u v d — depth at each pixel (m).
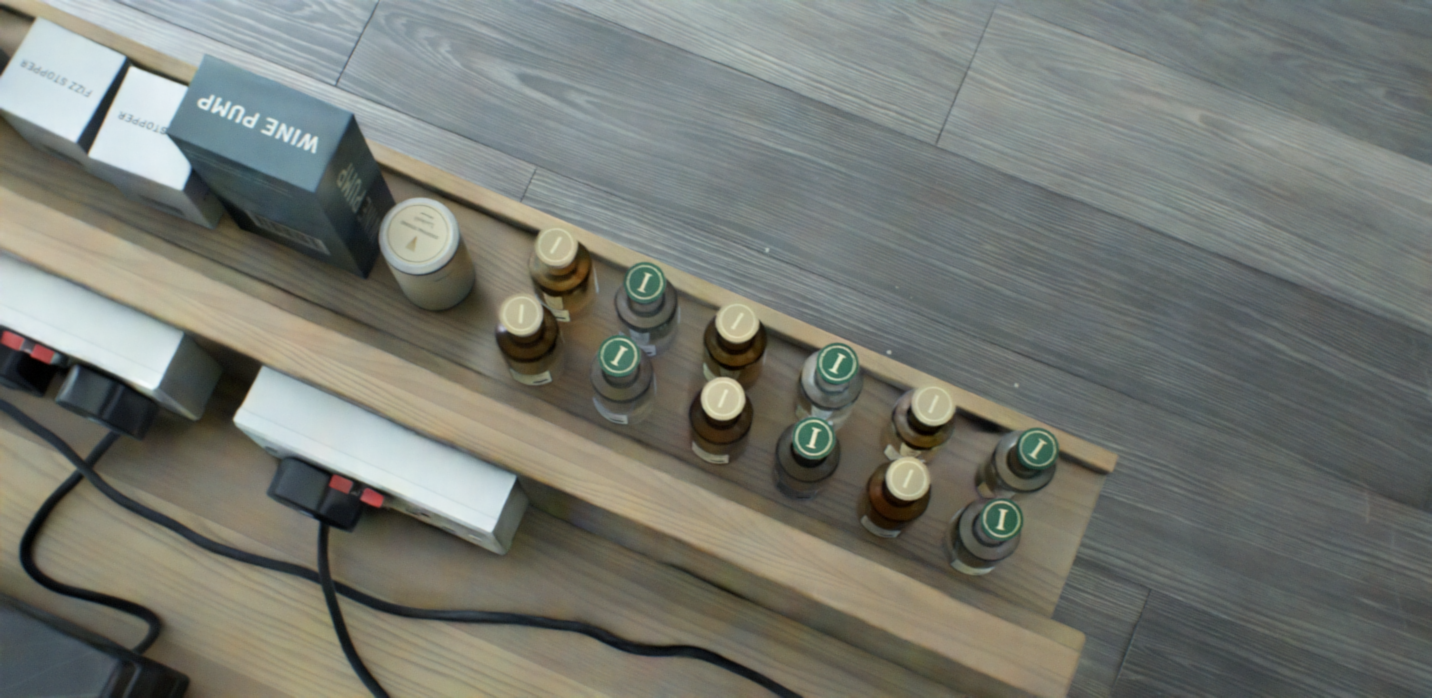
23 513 1.047
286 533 1.047
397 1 2.108
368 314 1.096
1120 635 1.962
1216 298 2.048
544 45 2.100
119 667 0.898
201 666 1.030
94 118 1.046
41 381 1.012
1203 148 2.088
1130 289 2.048
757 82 2.095
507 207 1.098
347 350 0.944
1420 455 2.012
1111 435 2.011
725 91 2.092
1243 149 2.088
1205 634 1.964
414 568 1.044
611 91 2.089
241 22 2.099
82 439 1.057
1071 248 2.058
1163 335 2.037
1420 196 2.080
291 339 0.945
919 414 0.977
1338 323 2.044
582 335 1.095
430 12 2.106
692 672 1.034
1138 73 2.106
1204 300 2.047
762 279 2.043
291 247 1.099
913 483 0.968
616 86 2.090
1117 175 2.078
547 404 1.068
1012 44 2.111
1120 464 2.003
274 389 0.956
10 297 0.964
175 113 0.948
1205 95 2.102
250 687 1.028
